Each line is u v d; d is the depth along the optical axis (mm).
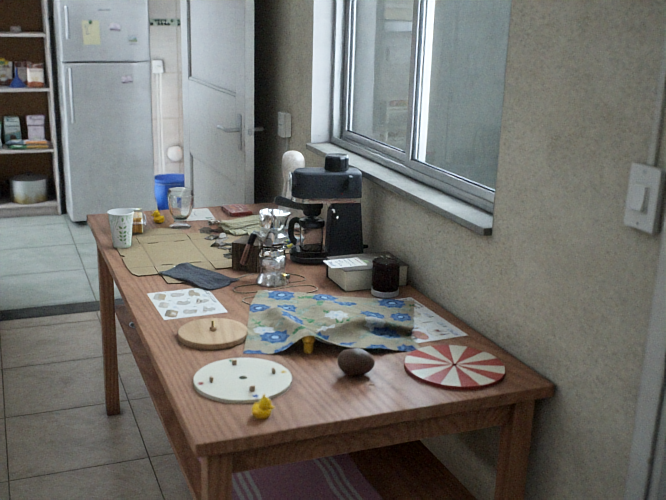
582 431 1704
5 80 5783
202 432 1529
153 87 6237
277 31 3261
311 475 2028
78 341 3821
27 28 5805
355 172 2455
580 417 1707
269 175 3511
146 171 5728
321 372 1787
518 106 1818
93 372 3516
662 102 1419
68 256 5036
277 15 3246
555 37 1680
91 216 2969
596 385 1651
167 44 6188
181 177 6198
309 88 2991
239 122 3242
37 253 5077
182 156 6463
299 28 3033
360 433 1661
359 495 1951
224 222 2820
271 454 1599
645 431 1515
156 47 6165
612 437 1620
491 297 1983
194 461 2075
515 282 1883
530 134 1785
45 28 5621
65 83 5380
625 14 1492
